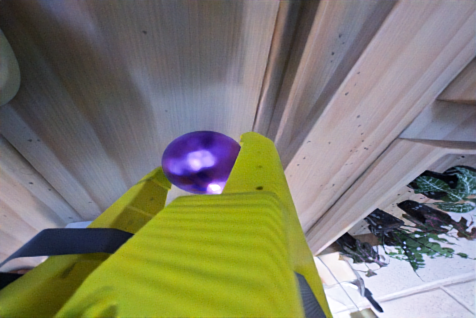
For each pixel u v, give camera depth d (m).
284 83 0.071
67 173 0.087
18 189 0.088
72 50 0.055
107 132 0.076
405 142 0.112
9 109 0.063
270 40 0.064
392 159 0.119
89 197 0.102
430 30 0.072
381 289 0.349
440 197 0.119
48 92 0.061
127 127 0.076
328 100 0.075
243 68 0.068
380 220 0.154
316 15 0.051
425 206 0.177
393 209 0.206
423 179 0.115
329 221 0.178
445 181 0.114
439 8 0.067
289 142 0.101
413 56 0.078
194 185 0.058
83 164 0.085
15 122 0.066
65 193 0.096
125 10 0.051
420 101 0.098
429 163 0.101
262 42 0.063
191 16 0.055
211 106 0.077
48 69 0.057
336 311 0.469
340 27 0.065
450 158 0.144
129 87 0.065
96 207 0.109
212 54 0.063
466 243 0.235
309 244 0.210
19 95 0.060
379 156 0.128
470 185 0.097
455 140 0.134
